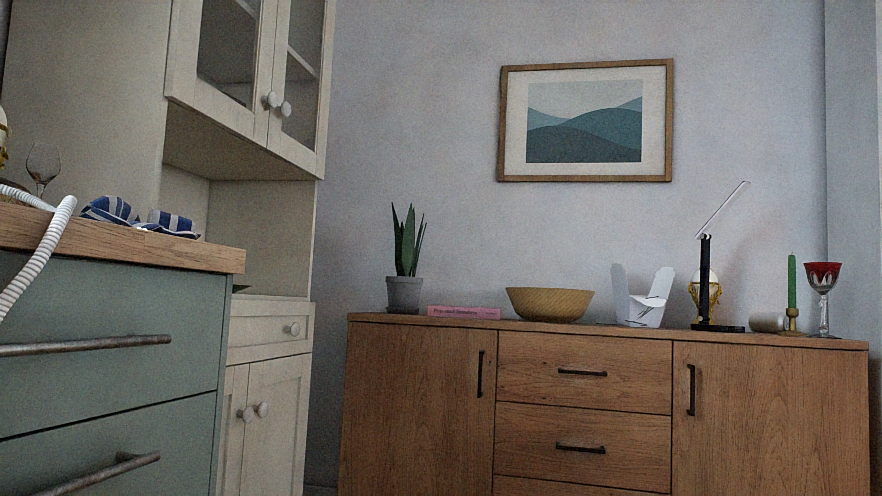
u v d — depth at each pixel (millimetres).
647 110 1978
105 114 1053
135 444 699
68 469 603
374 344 1686
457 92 2143
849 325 1652
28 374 554
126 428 683
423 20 2202
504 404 1587
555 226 2014
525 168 2050
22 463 551
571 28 2073
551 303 1652
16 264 539
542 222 2025
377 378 1674
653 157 1957
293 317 1542
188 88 1072
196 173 1673
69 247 577
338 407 2121
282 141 1437
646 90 1985
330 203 2210
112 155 1041
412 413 1641
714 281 1737
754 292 1854
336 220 2198
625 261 1951
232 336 1256
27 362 553
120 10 1070
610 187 1986
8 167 1090
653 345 1518
